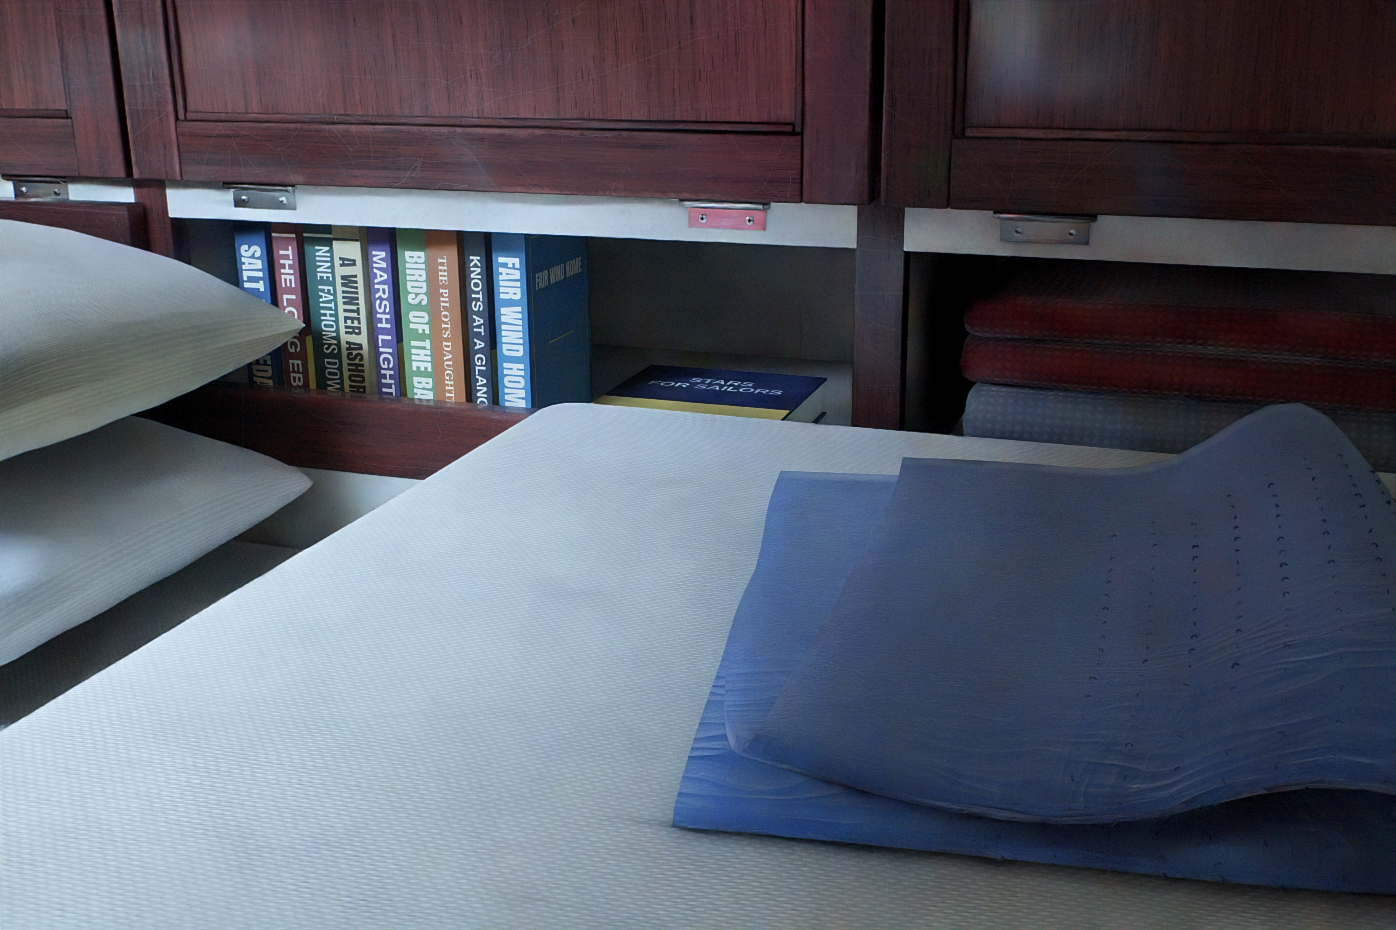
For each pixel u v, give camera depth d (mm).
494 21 898
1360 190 761
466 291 1023
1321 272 977
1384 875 393
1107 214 807
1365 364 857
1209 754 410
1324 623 438
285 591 608
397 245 1033
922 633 505
